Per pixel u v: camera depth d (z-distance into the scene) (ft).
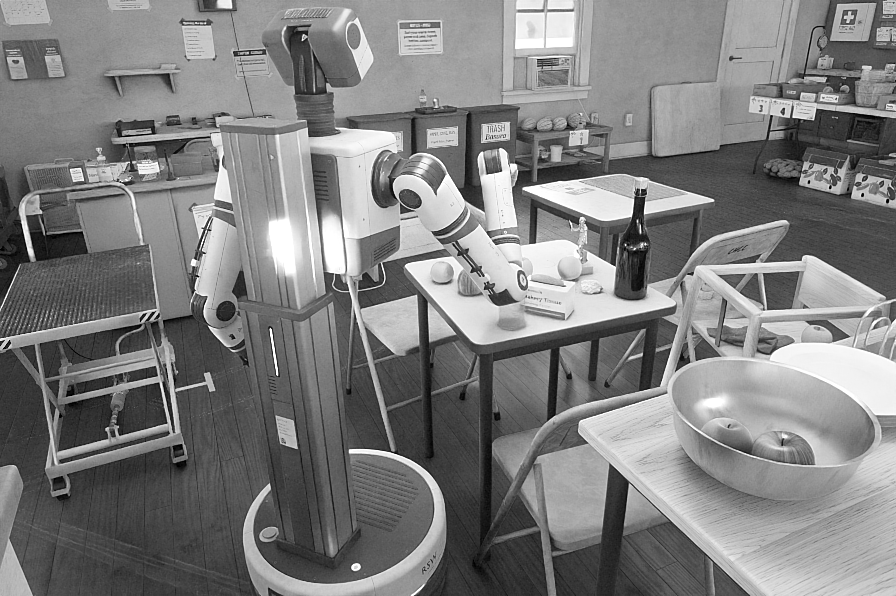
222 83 16.464
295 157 3.685
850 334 5.627
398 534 5.042
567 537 4.248
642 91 22.018
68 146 15.551
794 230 14.627
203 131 15.011
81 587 5.645
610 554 3.318
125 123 15.264
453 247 4.218
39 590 5.620
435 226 4.089
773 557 2.299
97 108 15.511
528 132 19.942
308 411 4.190
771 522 2.460
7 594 1.828
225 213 4.489
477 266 4.260
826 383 2.776
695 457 2.567
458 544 6.033
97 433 7.825
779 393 2.938
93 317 6.104
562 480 4.779
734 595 5.418
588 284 5.596
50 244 14.910
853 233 14.337
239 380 8.939
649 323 5.489
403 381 8.818
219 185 4.507
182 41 15.738
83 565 5.880
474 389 8.585
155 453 7.431
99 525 6.358
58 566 5.873
